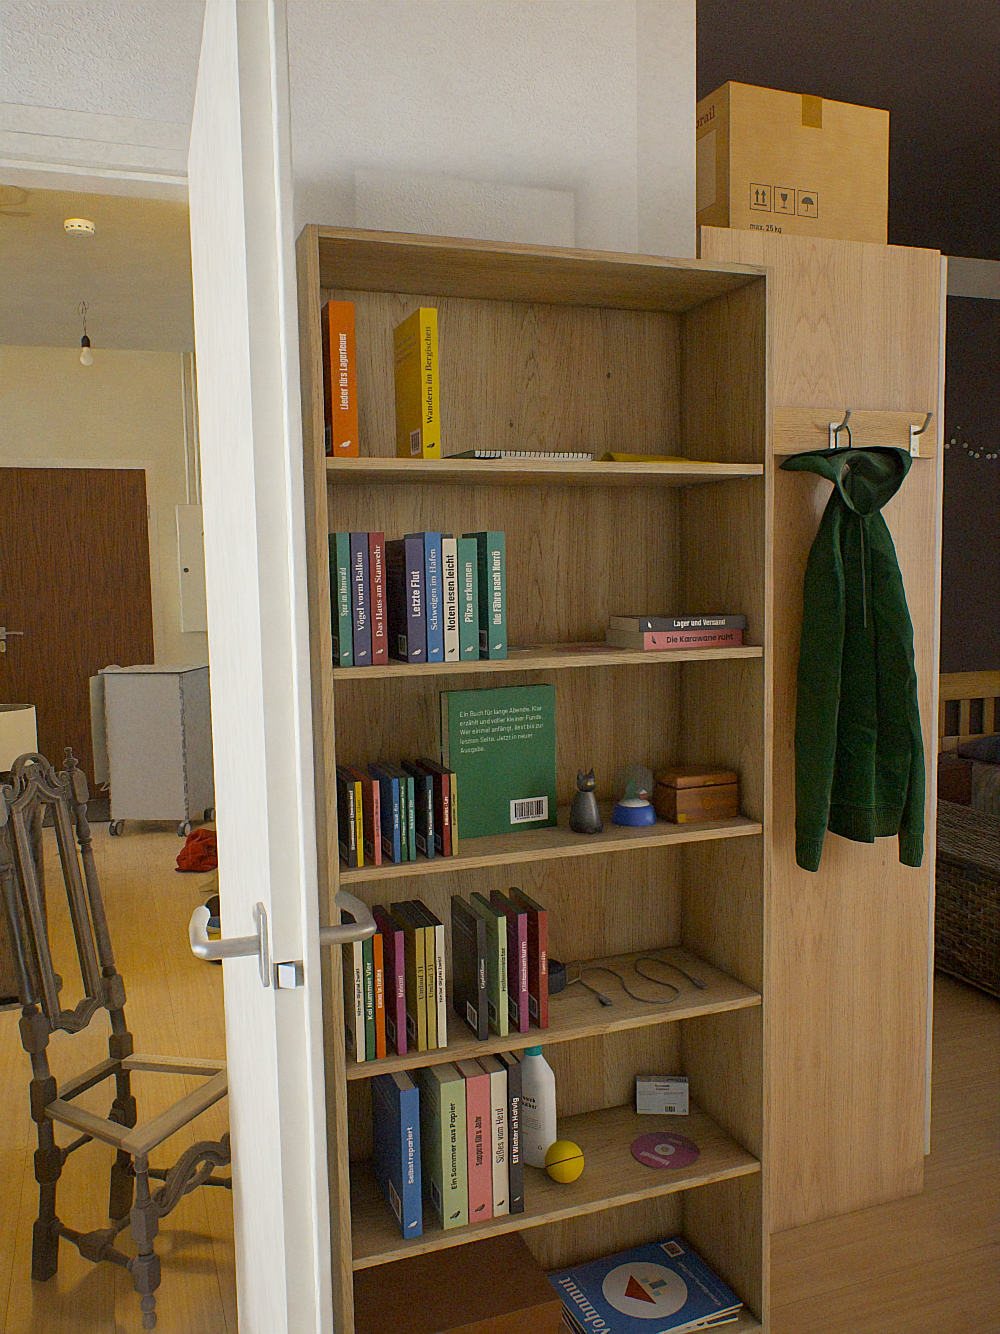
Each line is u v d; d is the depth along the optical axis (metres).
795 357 2.106
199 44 1.667
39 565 6.447
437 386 1.562
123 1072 2.300
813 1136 2.273
